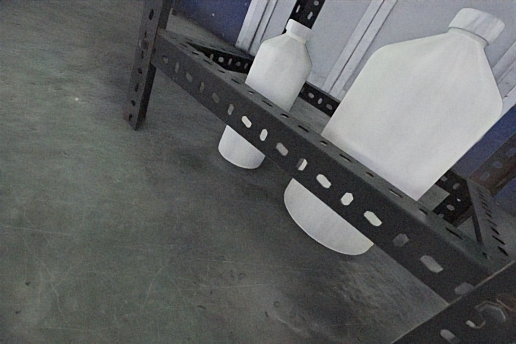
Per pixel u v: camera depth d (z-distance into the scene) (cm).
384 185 22.8
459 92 25.3
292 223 38.6
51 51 50.6
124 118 41.9
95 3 100.1
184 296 22.8
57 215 23.9
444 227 20.6
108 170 31.3
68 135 33.3
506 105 104.3
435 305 37.0
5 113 31.6
